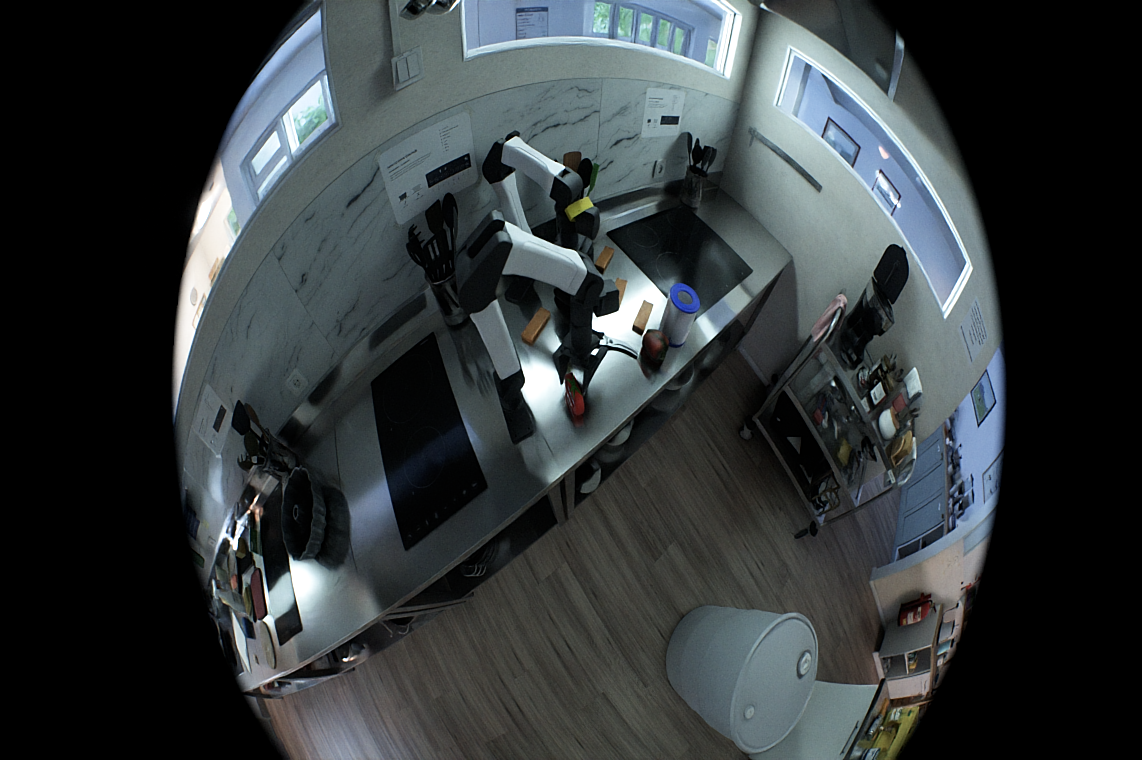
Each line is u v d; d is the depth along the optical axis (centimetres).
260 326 31.7
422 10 15.4
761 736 42.3
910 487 128.3
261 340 33.5
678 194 133.8
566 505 110.8
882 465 100.7
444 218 66.8
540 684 104.3
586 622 120.9
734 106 106.2
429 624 109.3
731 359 198.0
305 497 51.6
